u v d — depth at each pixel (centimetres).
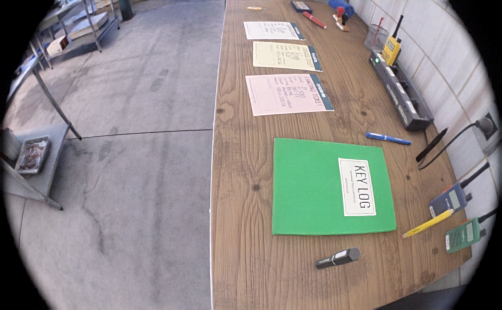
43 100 179.5
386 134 50.9
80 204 124.3
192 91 177.5
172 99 172.8
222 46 66.1
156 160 144.7
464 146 41.9
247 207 40.9
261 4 86.9
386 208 39.1
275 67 61.0
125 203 128.2
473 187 37.7
